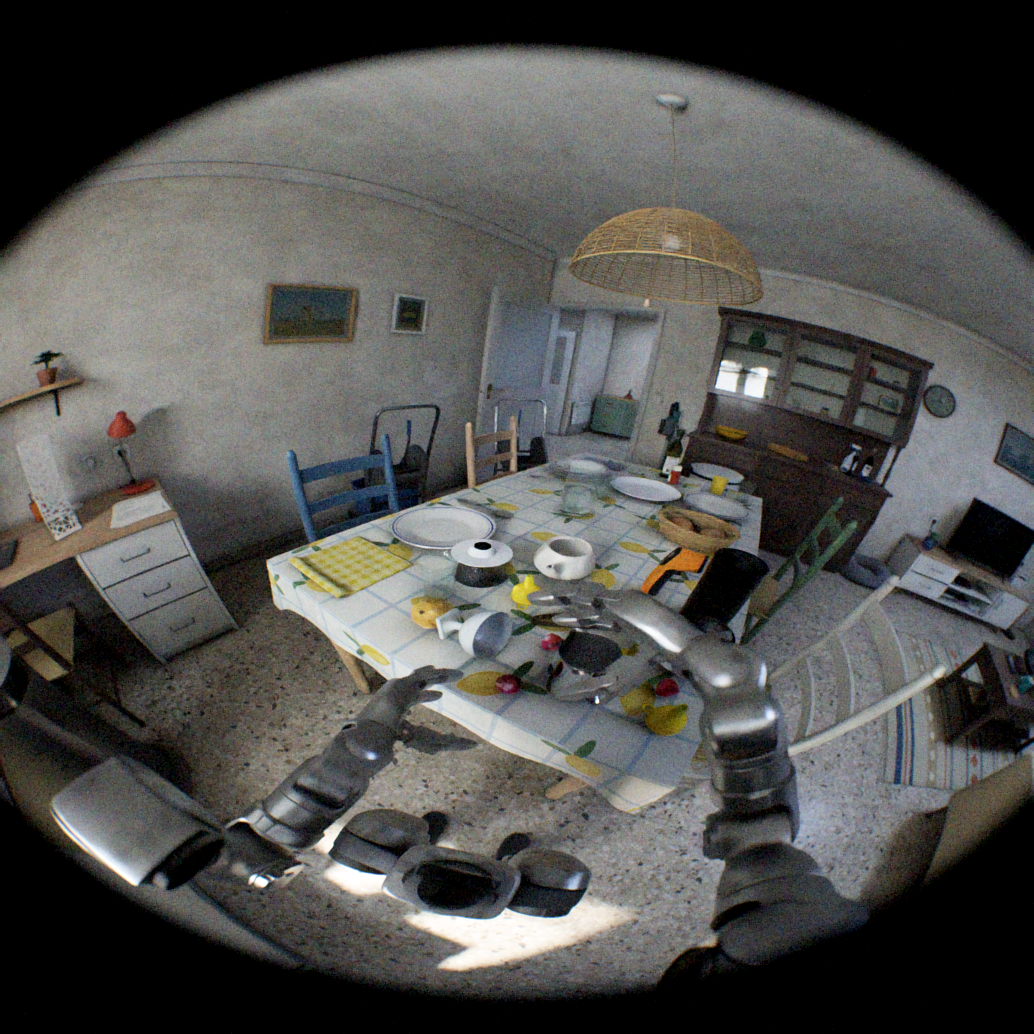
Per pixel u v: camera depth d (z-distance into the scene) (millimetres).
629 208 1241
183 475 1310
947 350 1158
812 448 2230
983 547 1392
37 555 516
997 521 1256
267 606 1456
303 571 689
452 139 557
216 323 1054
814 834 457
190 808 61
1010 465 1130
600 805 748
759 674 203
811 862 58
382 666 585
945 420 1451
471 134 520
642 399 2836
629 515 1143
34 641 356
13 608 577
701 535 910
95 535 691
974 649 1167
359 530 901
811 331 1594
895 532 2052
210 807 484
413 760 876
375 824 274
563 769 442
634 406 5402
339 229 1128
